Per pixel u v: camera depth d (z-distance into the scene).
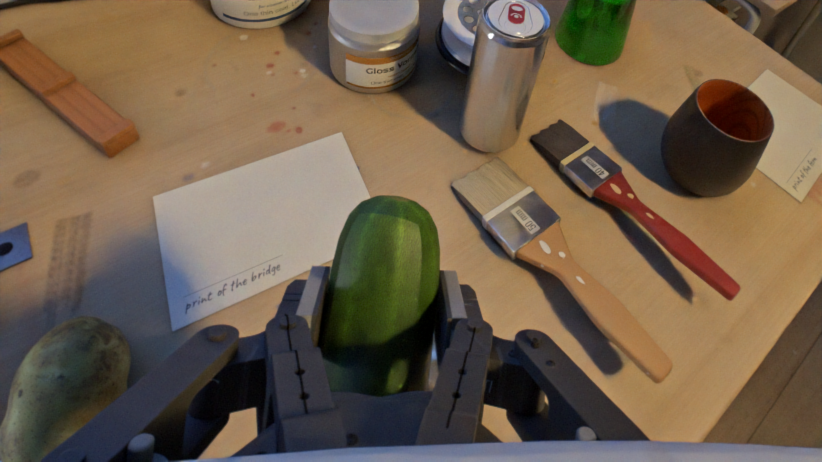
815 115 0.587
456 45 0.529
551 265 0.389
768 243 0.457
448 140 0.487
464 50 0.525
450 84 0.539
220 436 0.303
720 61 0.634
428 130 0.492
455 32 0.512
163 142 0.439
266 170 0.434
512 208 0.428
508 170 0.462
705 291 0.416
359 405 0.130
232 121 0.465
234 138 0.453
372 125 0.486
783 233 0.467
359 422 0.125
